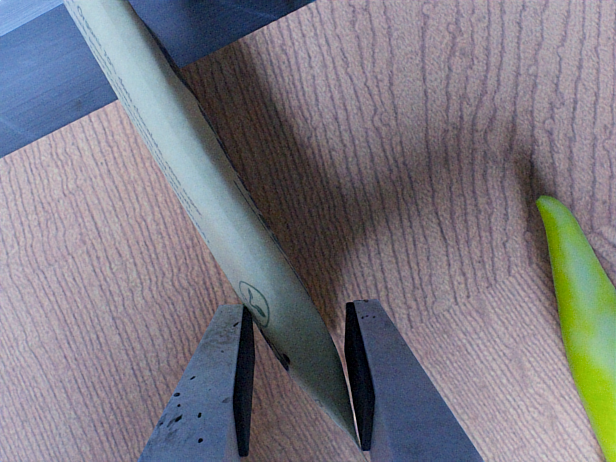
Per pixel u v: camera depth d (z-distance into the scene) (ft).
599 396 0.417
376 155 0.543
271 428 0.530
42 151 0.532
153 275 0.531
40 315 0.527
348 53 0.545
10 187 0.530
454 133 0.546
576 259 0.411
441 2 0.550
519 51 0.551
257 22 0.547
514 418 0.538
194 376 0.315
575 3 0.554
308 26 0.545
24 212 0.529
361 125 0.543
